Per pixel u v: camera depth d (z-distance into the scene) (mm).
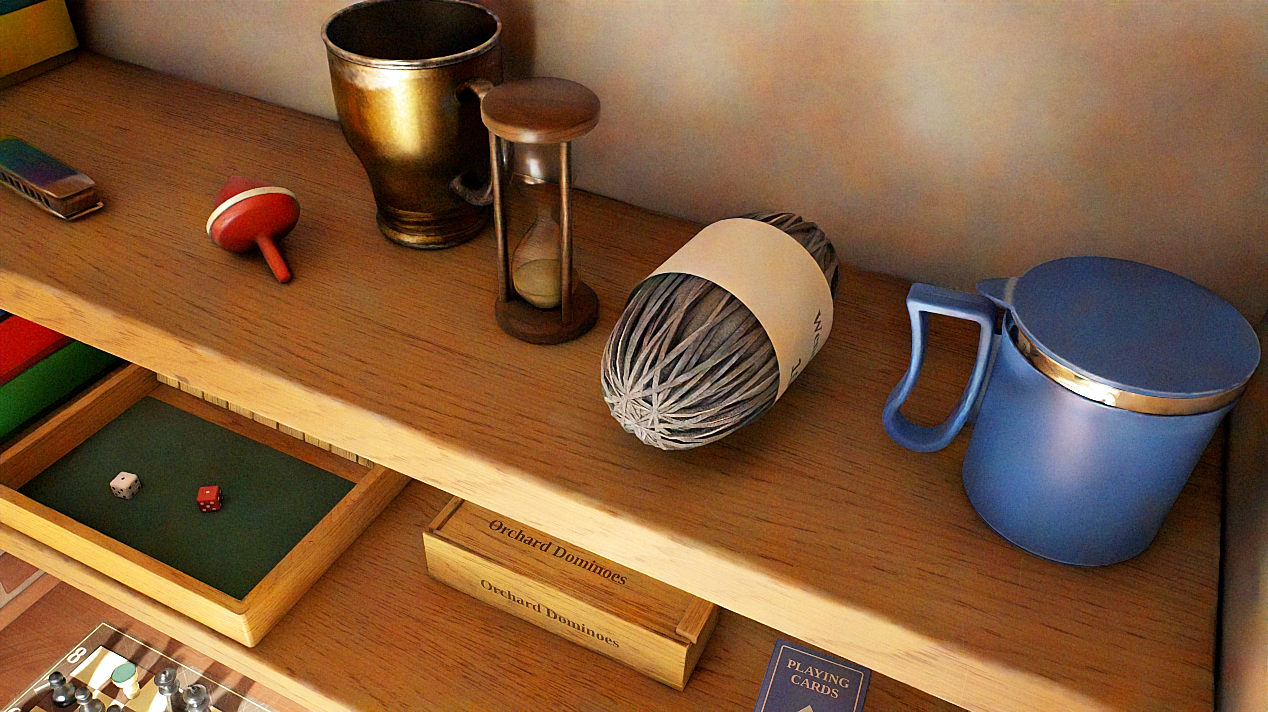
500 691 699
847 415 485
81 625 1273
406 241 583
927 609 397
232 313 536
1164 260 507
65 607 1294
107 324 541
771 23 531
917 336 416
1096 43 466
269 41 705
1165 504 394
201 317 533
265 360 506
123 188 634
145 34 760
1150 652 385
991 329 401
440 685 701
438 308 544
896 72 515
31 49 744
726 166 592
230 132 698
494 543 740
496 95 466
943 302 405
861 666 722
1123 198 499
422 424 472
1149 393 349
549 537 746
